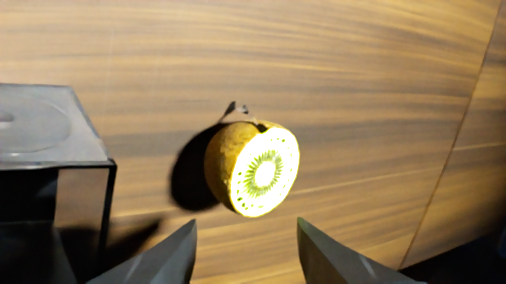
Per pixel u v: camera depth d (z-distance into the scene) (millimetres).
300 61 282
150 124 248
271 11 255
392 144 373
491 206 564
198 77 251
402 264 491
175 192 279
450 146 428
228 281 344
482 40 379
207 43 244
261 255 350
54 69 206
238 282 351
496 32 387
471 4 348
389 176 392
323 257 169
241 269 345
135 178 259
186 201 287
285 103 292
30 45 195
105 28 211
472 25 361
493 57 402
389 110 350
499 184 546
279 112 293
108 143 240
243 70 264
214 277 334
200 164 279
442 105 388
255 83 272
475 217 548
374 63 318
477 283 2537
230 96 268
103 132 236
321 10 272
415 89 356
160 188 272
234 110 274
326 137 326
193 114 260
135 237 278
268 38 262
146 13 218
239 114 277
